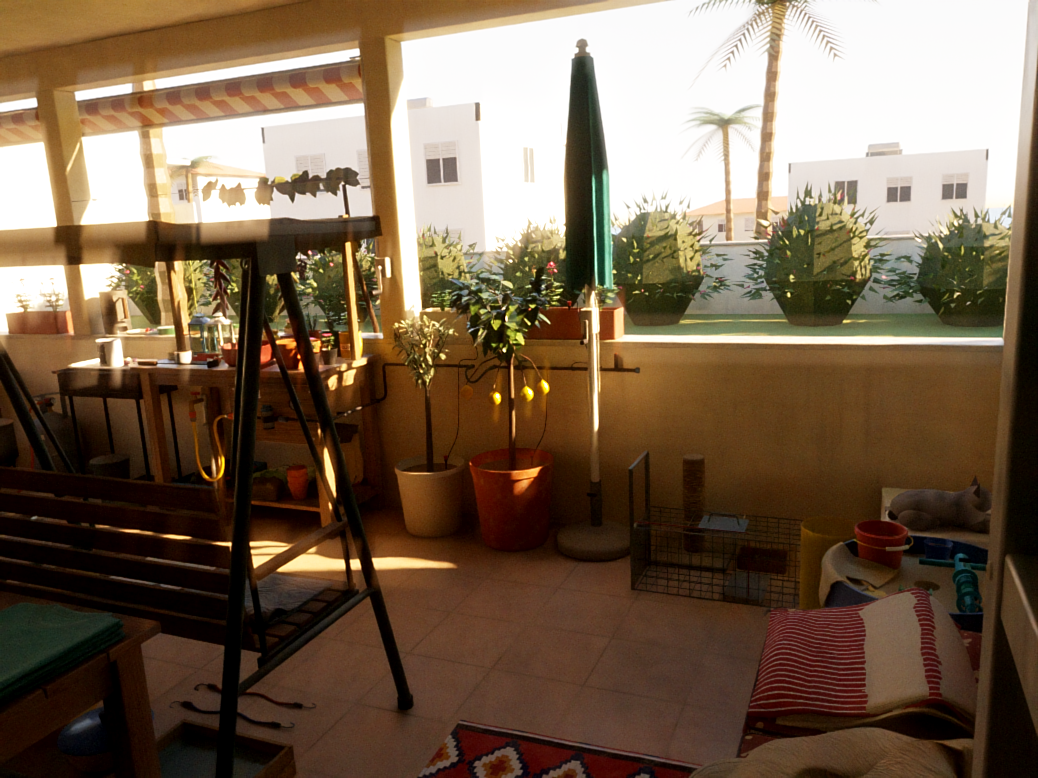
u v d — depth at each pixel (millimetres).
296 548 2195
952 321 10143
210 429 4236
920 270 10378
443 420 4288
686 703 2562
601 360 3878
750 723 1767
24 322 5410
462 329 4150
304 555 3892
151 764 1668
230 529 4287
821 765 1394
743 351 3611
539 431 4083
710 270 12505
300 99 4625
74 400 5357
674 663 2794
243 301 1978
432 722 2530
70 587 2289
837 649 1942
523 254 11883
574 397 3971
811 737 1503
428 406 4017
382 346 4340
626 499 3976
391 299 4259
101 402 5262
